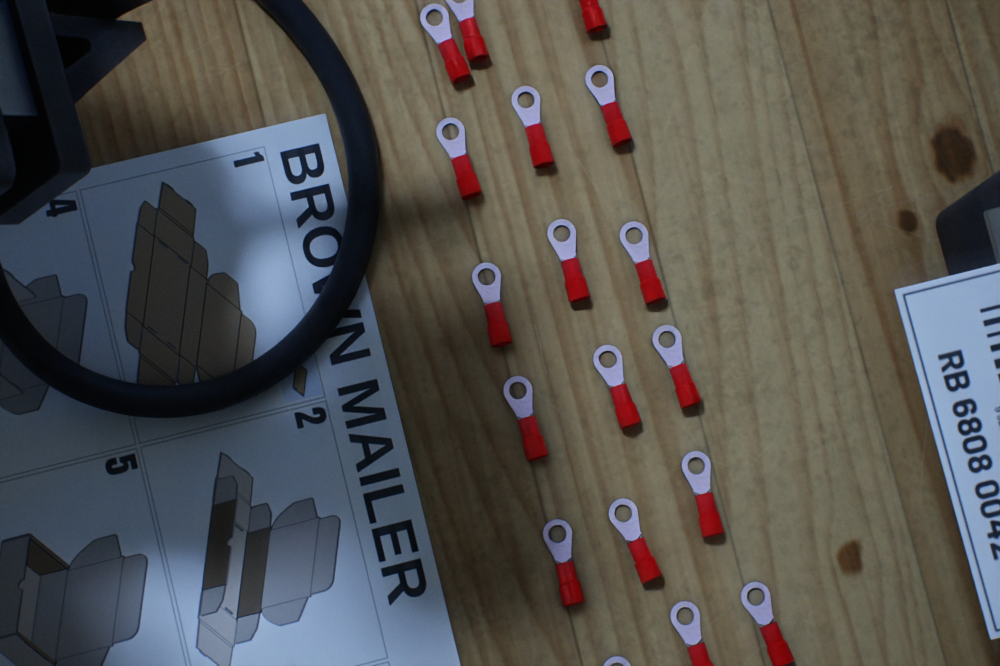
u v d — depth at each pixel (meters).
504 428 0.582
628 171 0.592
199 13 0.590
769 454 0.585
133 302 0.580
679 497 0.582
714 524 0.577
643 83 0.595
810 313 0.590
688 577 0.580
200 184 0.584
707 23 0.598
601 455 0.583
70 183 0.453
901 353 0.590
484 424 0.582
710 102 0.595
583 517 0.580
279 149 0.587
